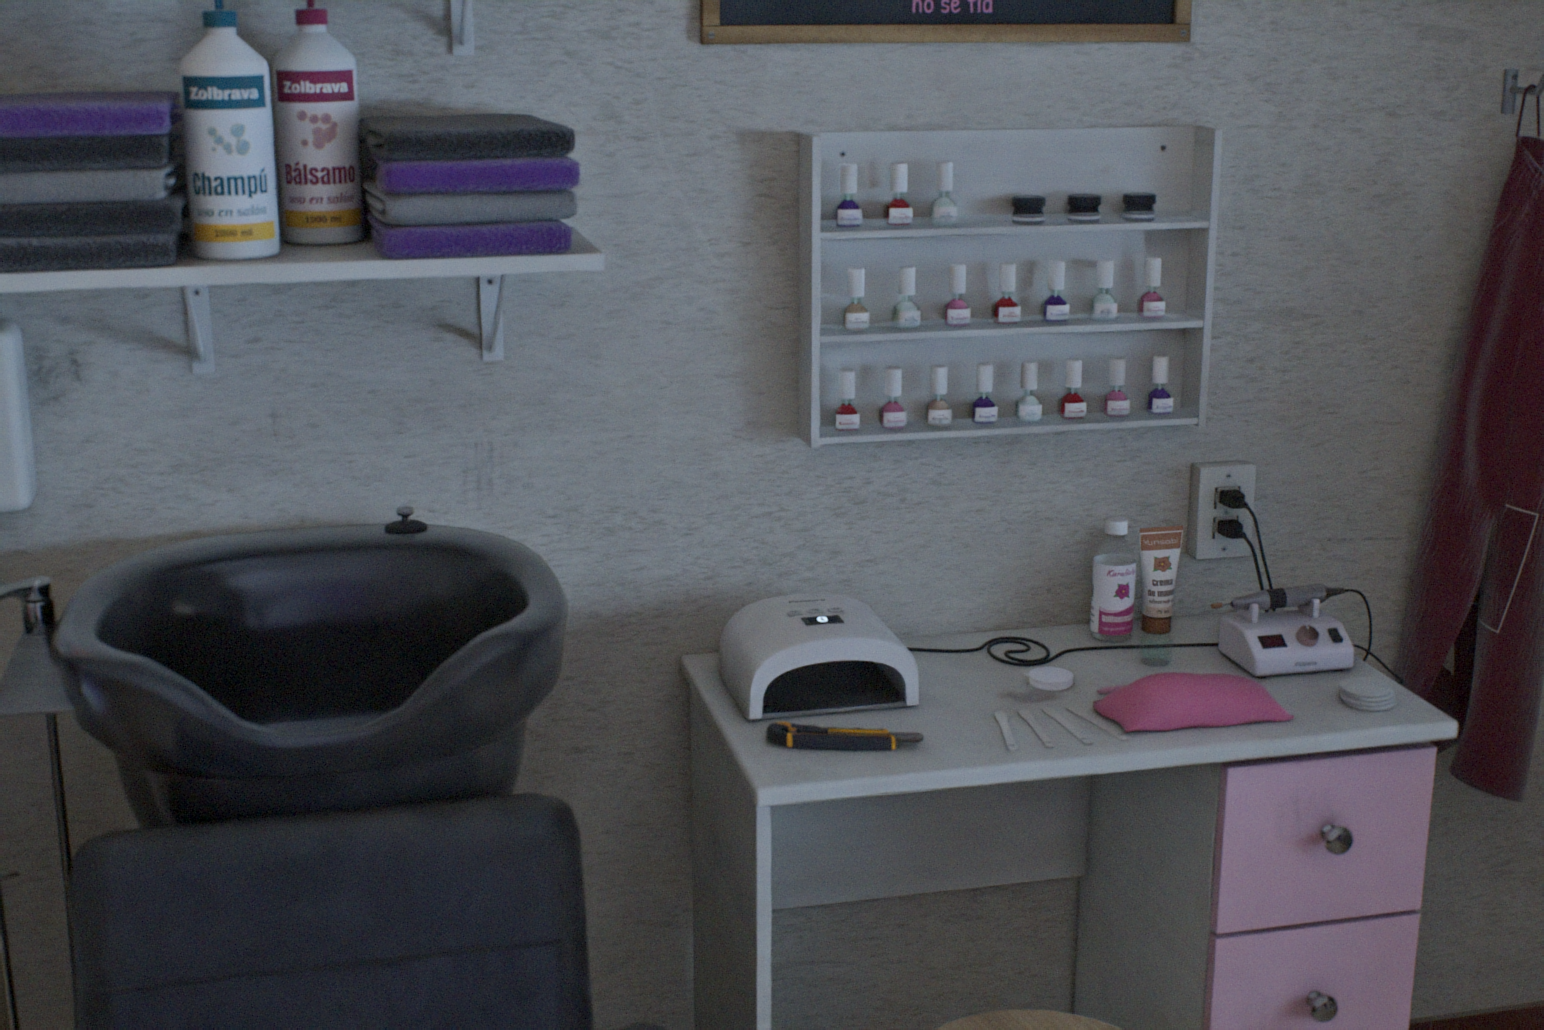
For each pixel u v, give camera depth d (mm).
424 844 1792
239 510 2191
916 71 2239
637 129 2183
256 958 1750
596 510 2288
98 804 2241
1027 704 2184
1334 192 2401
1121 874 2411
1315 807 2142
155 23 2037
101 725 1769
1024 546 2429
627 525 2302
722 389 2285
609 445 2271
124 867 1735
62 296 2087
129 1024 1722
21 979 2274
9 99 1886
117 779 2239
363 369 2182
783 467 2328
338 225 2027
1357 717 2144
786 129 2222
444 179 1908
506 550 2089
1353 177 2402
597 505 2287
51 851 2243
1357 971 2214
